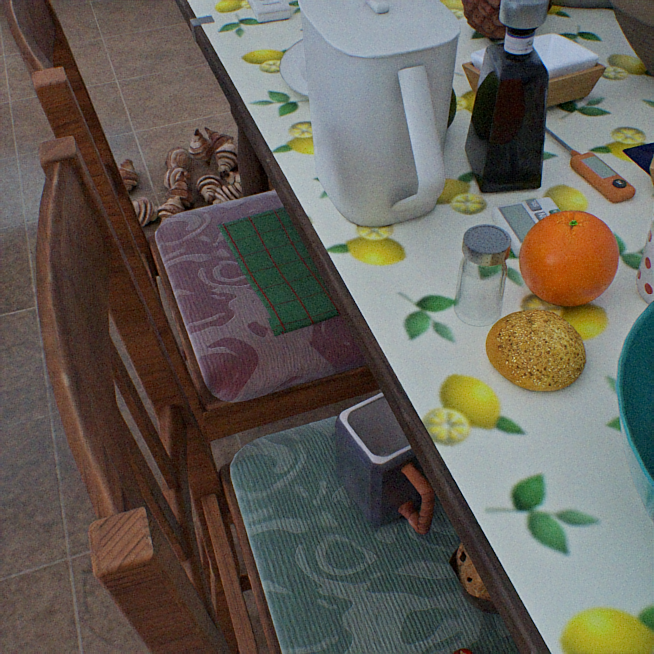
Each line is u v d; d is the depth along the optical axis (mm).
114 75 2581
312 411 1561
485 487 544
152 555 351
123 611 373
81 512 1417
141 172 2177
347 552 809
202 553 1214
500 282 691
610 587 490
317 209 775
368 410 814
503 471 552
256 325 1048
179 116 2382
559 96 871
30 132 2347
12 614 1285
